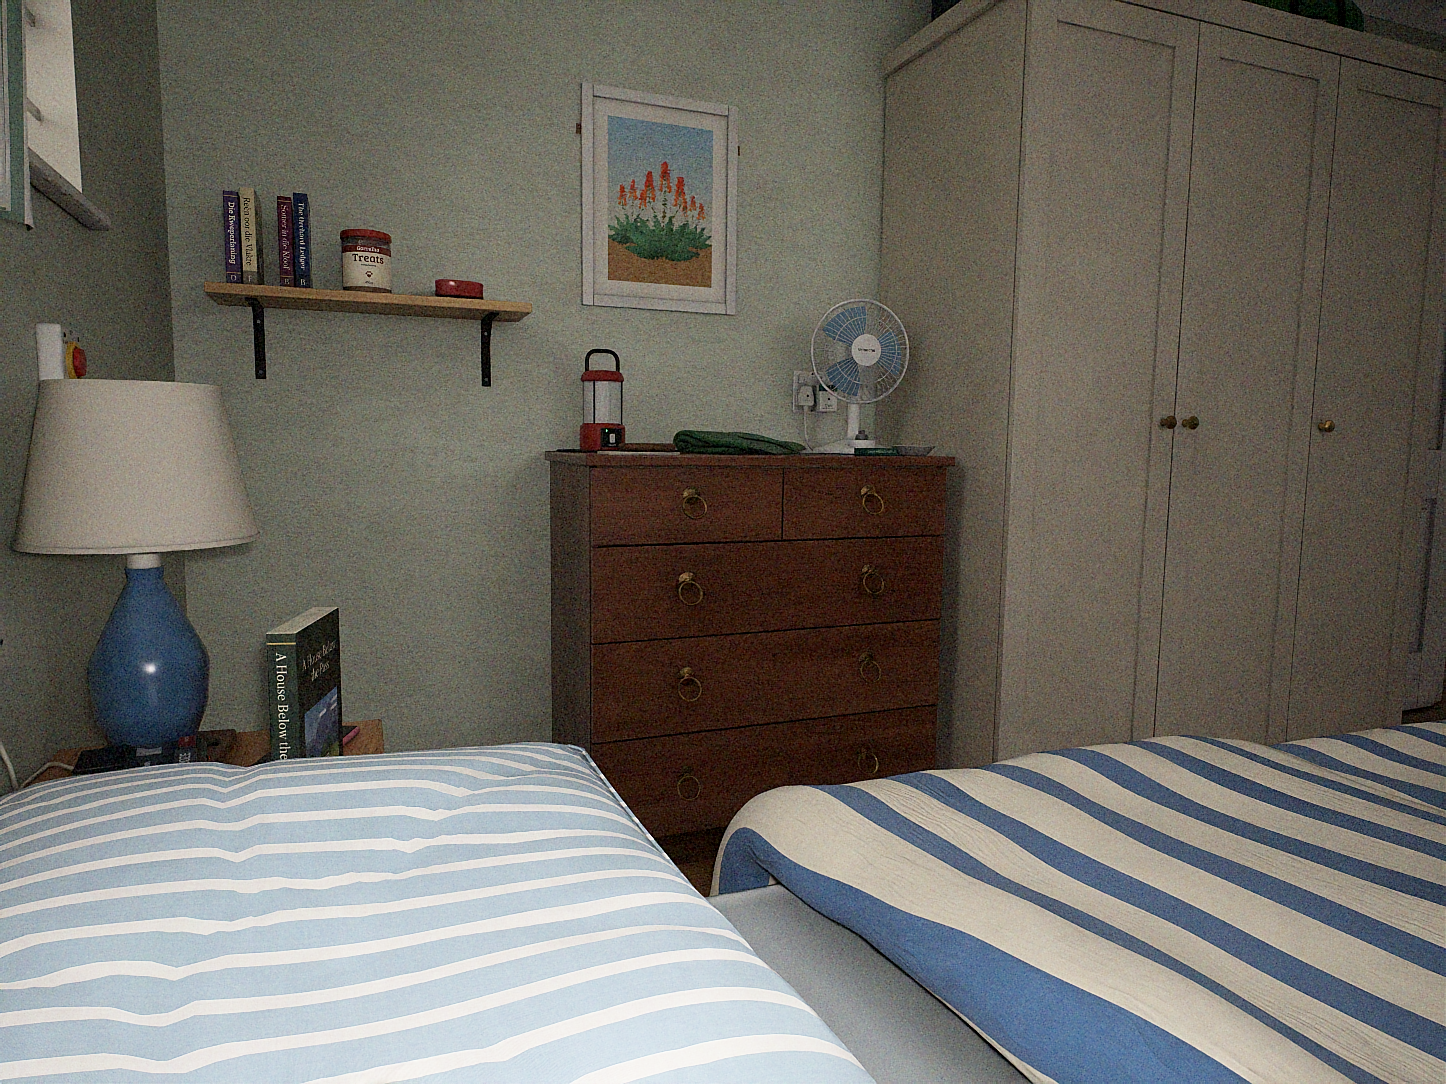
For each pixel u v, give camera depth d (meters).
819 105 2.496
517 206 2.229
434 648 2.265
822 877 0.789
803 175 2.499
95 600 1.355
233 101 1.987
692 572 2.007
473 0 2.145
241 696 2.115
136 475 0.953
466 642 2.292
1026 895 0.714
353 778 0.533
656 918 0.427
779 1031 0.346
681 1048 0.326
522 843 0.497
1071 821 0.870
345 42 2.055
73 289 1.293
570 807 0.552
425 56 2.119
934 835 0.827
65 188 1.168
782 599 2.096
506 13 2.175
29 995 0.326
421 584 2.238
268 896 0.417
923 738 2.283
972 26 2.192
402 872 0.456
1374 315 2.522
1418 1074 0.544
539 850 0.487
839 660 2.169
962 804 0.907
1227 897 0.748
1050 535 2.181
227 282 1.875
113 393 0.951
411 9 2.098
